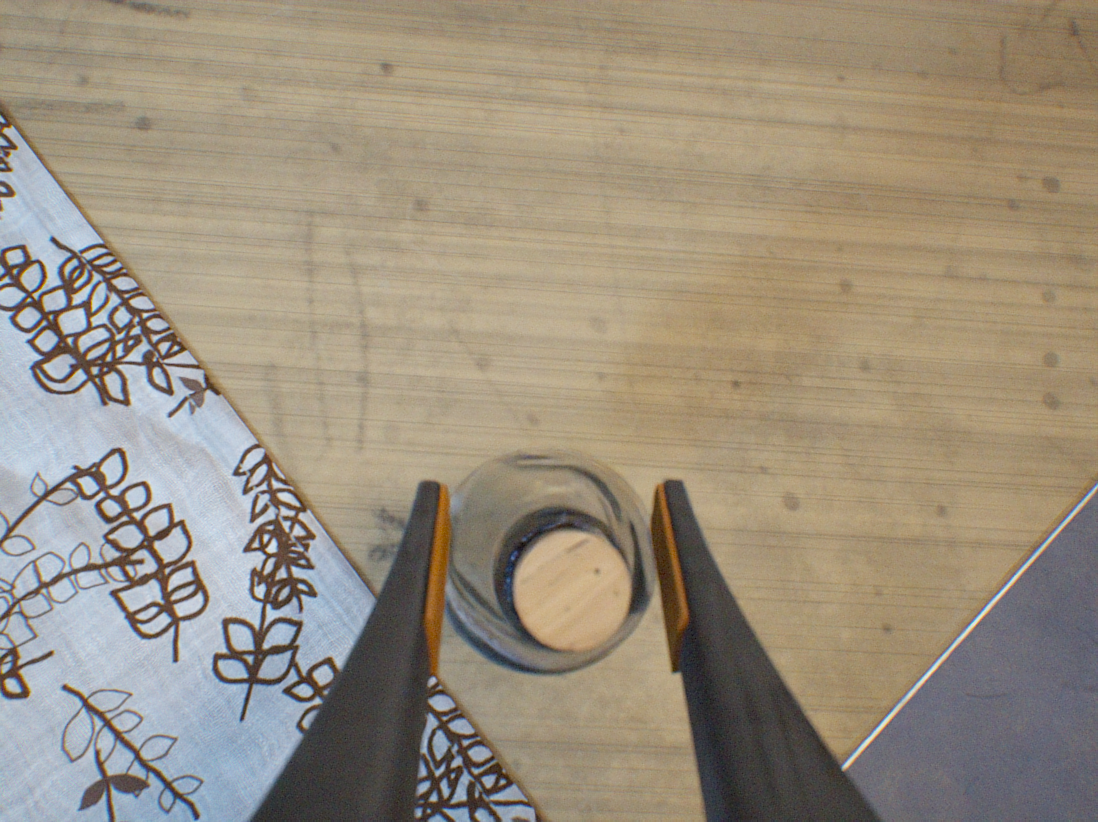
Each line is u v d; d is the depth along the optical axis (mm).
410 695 103
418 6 284
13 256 251
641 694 233
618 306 261
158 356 246
